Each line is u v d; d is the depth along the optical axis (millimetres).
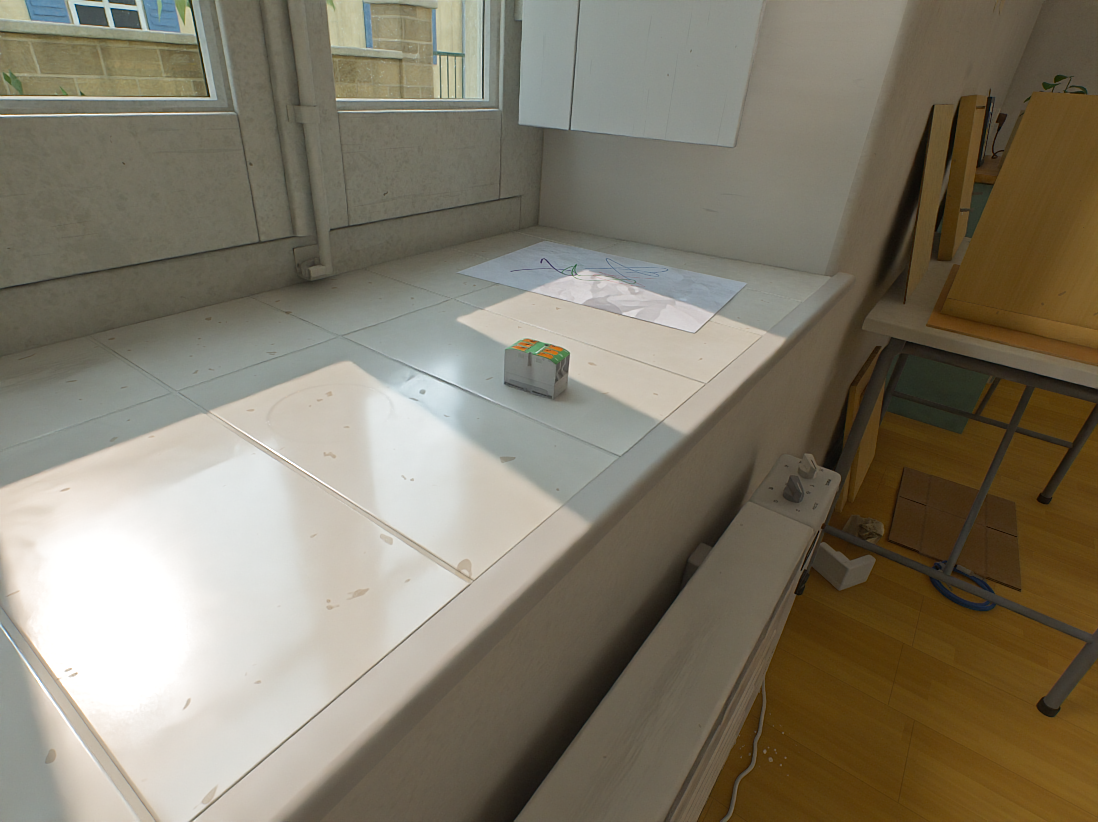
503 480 364
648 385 487
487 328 572
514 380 465
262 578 285
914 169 1112
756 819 986
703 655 498
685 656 496
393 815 307
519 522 331
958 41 1001
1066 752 1121
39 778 203
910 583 1483
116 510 320
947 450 2052
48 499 324
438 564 300
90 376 446
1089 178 915
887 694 1206
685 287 719
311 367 480
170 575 283
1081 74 2915
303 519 323
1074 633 1108
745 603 551
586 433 417
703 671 485
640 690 467
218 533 309
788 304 690
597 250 852
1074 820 1015
